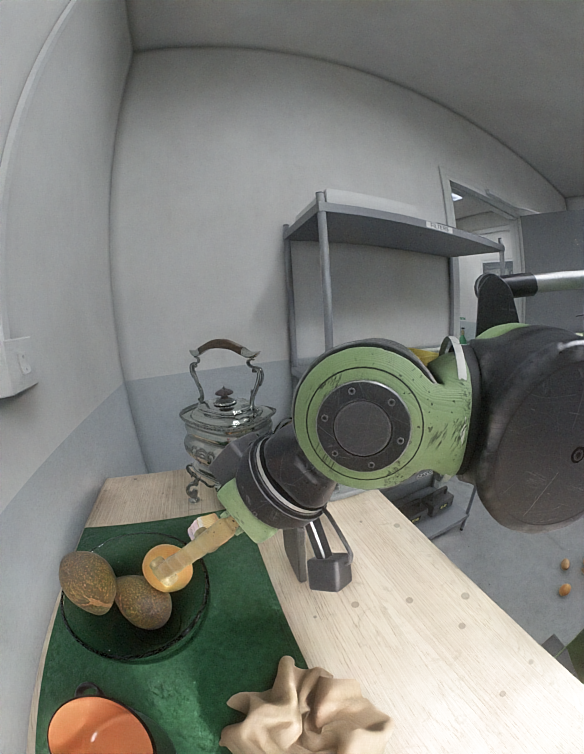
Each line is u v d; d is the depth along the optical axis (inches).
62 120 11.92
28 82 5.14
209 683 7.52
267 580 14.01
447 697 5.51
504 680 5.06
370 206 28.90
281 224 38.50
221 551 16.35
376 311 46.84
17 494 10.56
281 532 18.27
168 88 25.88
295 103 32.56
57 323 18.40
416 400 4.27
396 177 41.32
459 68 24.15
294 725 4.68
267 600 12.59
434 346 52.84
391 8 13.45
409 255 46.08
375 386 4.40
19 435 12.07
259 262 39.17
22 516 10.41
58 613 9.21
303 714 5.71
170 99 26.86
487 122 39.57
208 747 4.25
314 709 5.80
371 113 36.24
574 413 2.85
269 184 36.18
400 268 46.18
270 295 40.94
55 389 17.59
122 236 32.17
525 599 29.57
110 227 31.18
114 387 32.56
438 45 19.62
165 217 33.35
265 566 15.10
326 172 37.90
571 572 29.20
